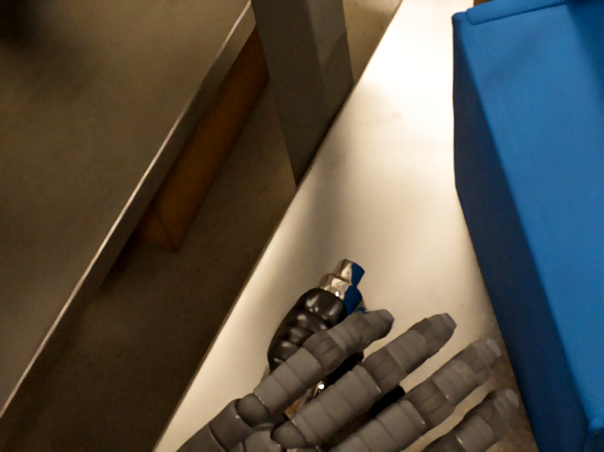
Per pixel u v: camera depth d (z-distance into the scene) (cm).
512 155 61.1
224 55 96.8
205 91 96.0
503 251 66.5
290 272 79.1
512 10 64.4
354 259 79.0
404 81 84.0
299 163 104.8
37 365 87.6
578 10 64.2
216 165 130.1
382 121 82.9
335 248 79.5
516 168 60.8
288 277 79.0
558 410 62.0
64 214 91.5
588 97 62.0
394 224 79.8
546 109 61.9
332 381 61.6
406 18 86.0
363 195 80.8
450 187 80.4
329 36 89.3
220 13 97.5
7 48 98.0
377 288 78.1
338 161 82.0
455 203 79.9
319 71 90.3
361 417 69.8
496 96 62.5
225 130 129.0
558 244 58.9
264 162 131.8
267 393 44.9
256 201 130.0
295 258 79.5
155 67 96.0
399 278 78.2
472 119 66.0
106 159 93.1
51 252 90.4
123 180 92.2
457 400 44.7
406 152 81.8
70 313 89.2
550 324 58.6
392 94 83.7
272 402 44.8
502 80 62.8
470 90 64.6
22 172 93.3
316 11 85.1
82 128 94.4
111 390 123.1
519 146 61.2
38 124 94.9
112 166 92.8
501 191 62.8
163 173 94.6
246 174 131.5
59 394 123.4
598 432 57.3
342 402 44.2
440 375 44.9
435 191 80.4
